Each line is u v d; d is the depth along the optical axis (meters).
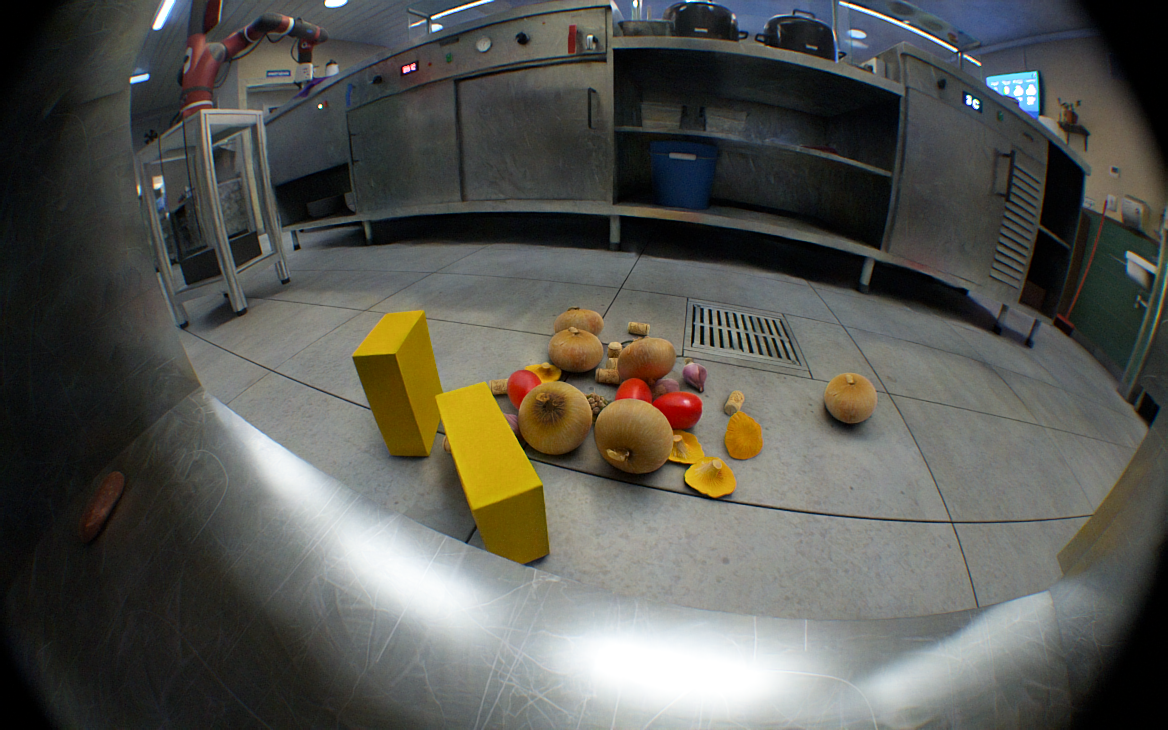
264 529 0.143
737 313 0.780
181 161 3.086
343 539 0.148
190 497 0.146
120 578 0.074
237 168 2.932
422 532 0.157
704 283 0.955
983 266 0.653
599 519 0.345
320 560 0.135
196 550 0.117
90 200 0.094
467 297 0.875
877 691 0.067
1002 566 0.167
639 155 1.502
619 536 0.327
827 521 0.309
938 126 0.535
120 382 0.162
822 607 0.229
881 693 0.065
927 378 0.528
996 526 0.216
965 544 0.221
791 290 0.939
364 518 0.161
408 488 0.375
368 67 1.034
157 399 0.207
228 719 0.051
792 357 0.610
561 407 0.399
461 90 1.061
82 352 0.116
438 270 1.096
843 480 0.353
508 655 0.109
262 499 0.160
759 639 0.105
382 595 0.126
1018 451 0.300
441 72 0.994
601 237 1.445
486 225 1.780
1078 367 0.498
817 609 0.229
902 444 0.387
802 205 1.452
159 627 0.068
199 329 0.831
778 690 0.084
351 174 1.360
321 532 0.149
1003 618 0.056
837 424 0.442
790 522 0.318
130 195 0.137
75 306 0.103
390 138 1.218
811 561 0.273
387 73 1.036
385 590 0.128
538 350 0.640
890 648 0.081
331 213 1.768
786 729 0.069
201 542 0.123
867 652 0.084
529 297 0.861
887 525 0.284
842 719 0.064
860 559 0.259
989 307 1.054
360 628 0.110
